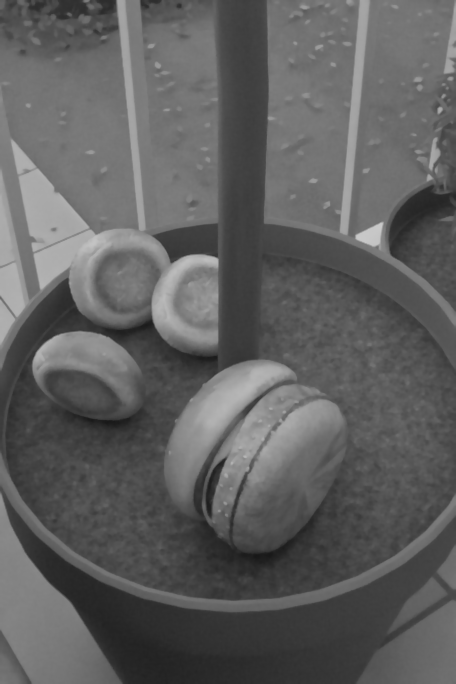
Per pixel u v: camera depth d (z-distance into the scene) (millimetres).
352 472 704
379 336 782
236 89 546
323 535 672
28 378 760
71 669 903
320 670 734
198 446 606
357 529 675
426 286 772
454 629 923
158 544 670
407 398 744
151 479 702
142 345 779
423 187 1014
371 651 792
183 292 758
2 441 725
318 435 613
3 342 742
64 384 705
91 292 755
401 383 753
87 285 754
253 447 595
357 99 950
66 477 704
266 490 593
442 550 668
